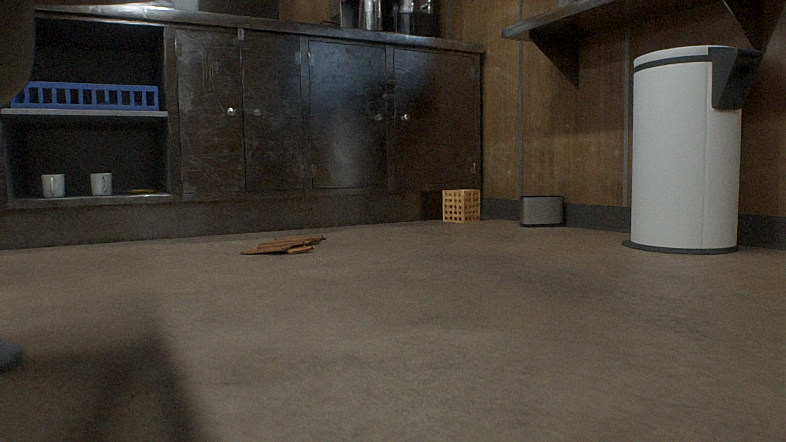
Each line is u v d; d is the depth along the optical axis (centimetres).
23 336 85.5
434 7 316.4
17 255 176.4
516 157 262.1
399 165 258.8
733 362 68.6
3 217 189.2
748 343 75.7
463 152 275.9
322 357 74.5
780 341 76.0
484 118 282.0
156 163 261.1
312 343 80.7
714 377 63.9
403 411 57.3
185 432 53.1
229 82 218.6
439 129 268.0
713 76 147.8
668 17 186.8
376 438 51.5
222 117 218.4
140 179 258.3
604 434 51.1
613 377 65.0
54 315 98.6
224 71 217.3
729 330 82.0
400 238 203.9
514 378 65.6
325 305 103.7
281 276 133.5
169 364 72.4
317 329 87.9
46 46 235.3
